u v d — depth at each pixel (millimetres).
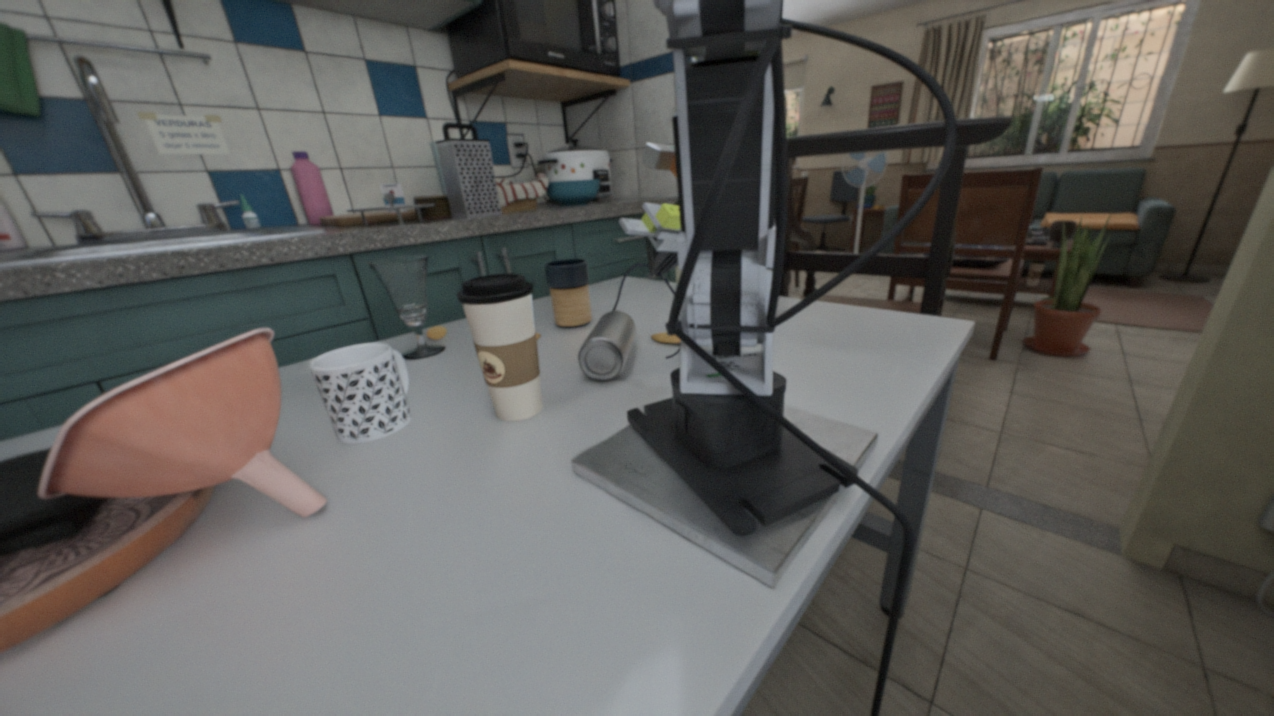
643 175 1739
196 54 1055
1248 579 1005
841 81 4812
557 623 288
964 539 1222
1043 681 880
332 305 939
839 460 390
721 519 343
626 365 685
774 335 773
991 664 915
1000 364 2245
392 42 1385
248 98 1172
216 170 1157
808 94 5062
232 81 1144
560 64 1433
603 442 457
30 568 332
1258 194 3313
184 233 1069
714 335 376
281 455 499
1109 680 875
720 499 351
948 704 852
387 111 1412
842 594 1085
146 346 747
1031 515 1289
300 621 300
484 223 1118
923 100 4287
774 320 350
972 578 1106
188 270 746
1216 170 3402
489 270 1181
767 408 359
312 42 1245
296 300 891
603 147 1825
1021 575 1106
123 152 986
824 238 5117
